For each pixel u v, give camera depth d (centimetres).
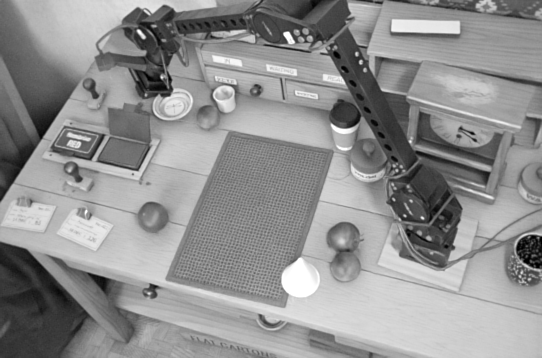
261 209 128.2
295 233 124.3
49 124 225.8
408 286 115.8
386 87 130.2
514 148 131.0
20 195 136.8
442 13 125.4
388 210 125.5
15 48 191.2
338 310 114.5
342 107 128.4
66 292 184.9
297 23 88.9
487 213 122.9
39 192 136.8
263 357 186.7
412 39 122.1
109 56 130.7
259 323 170.6
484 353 107.5
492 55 117.6
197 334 184.9
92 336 195.9
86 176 138.0
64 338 185.9
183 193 132.8
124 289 183.2
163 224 124.5
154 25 121.1
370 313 113.6
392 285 116.3
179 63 155.4
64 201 134.7
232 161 136.0
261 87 141.7
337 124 126.6
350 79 95.0
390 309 113.6
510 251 117.8
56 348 184.6
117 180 136.6
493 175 116.2
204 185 133.5
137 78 137.9
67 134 143.2
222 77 143.1
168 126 144.0
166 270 122.7
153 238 127.2
